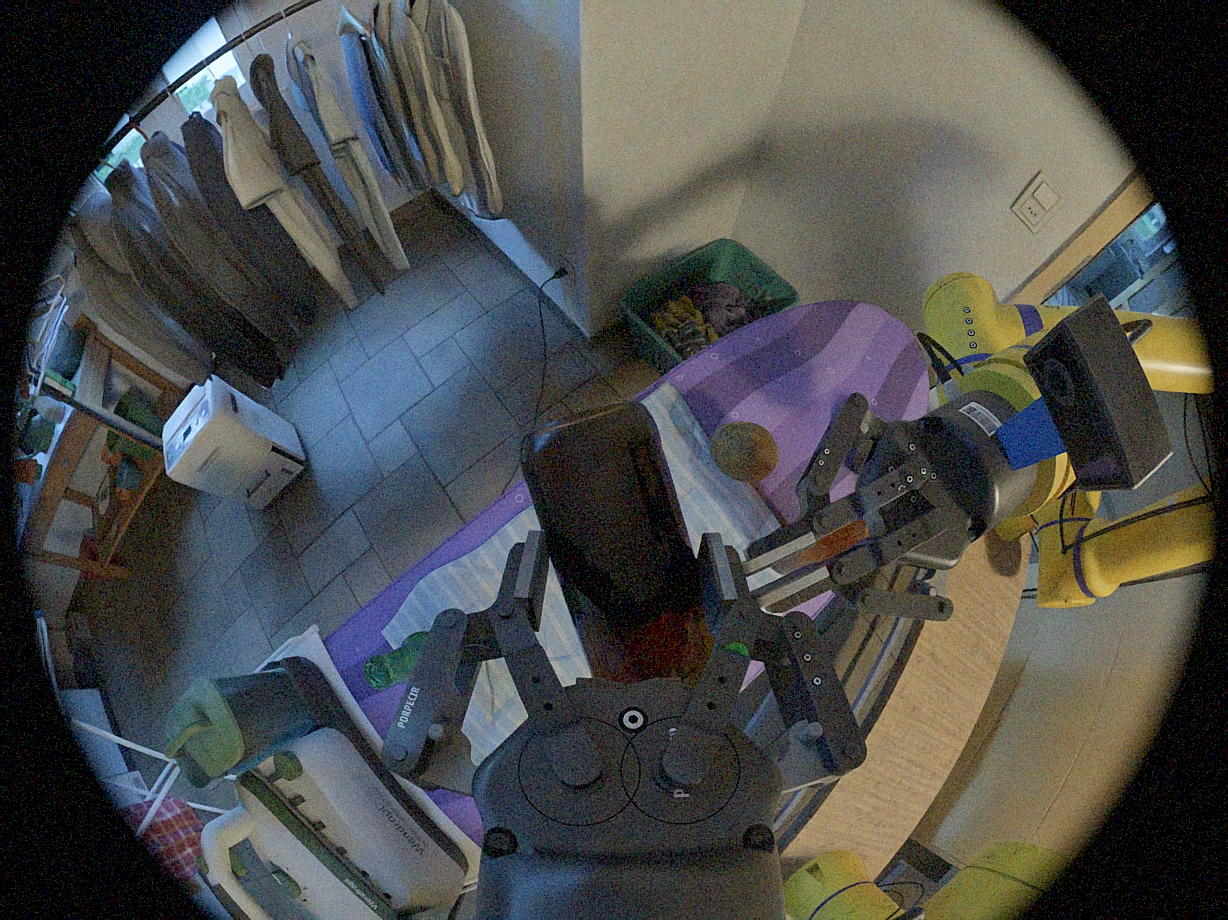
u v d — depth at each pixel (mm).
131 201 241
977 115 374
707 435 513
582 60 459
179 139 492
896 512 161
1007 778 487
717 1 407
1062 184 303
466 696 115
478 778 79
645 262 1197
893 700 577
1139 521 234
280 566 1175
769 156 966
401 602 442
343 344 1450
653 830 70
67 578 776
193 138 271
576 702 100
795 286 1294
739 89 693
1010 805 405
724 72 620
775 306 1379
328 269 773
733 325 1382
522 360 1435
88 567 718
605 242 989
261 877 660
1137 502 1060
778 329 571
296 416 1350
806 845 488
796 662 109
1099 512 1357
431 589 445
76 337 465
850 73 545
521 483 493
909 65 407
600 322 1341
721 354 553
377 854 240
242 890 97
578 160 703
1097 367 61
